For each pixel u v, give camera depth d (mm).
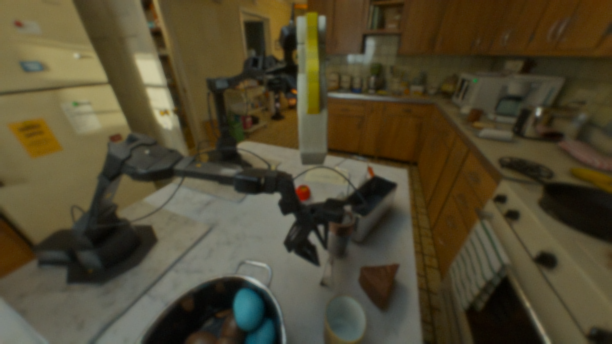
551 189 738
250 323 384
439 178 1723
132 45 1567
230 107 3576
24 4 1066
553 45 1147
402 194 882
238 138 3444
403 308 487
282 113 5235
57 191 1306
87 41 1309
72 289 510
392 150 2732
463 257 908
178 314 403
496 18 1892
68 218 1379
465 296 825
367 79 2646
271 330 406
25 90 1124
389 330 448
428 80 2719
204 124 3199
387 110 2539
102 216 523
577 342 472
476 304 798
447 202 1431
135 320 464
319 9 2545
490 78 1614
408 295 513
